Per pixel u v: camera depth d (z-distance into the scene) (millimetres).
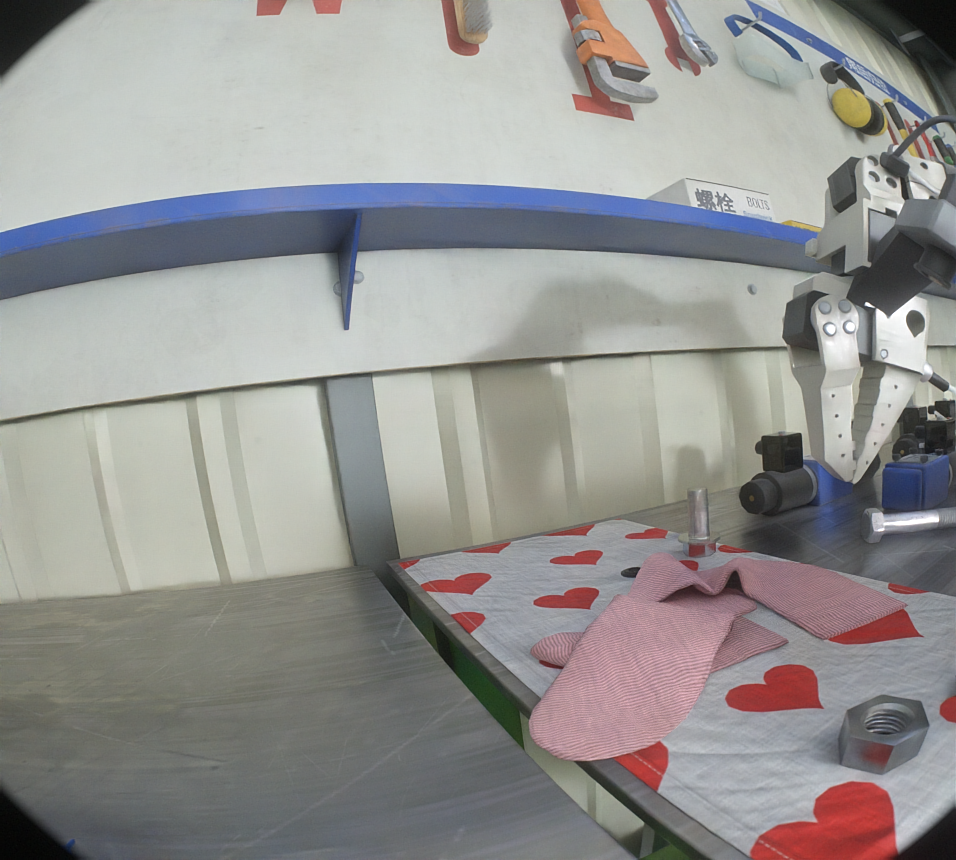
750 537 414
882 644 197
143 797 134
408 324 466
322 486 493
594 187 529
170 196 384
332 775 166
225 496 447
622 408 604
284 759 176
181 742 180
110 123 351
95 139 348
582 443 587
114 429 422
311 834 129
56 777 131
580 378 584
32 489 389
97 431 413
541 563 424
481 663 265
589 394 589
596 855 114
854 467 212
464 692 233
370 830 133
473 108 479
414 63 454
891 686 161
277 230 356
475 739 191
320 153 429
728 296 597
